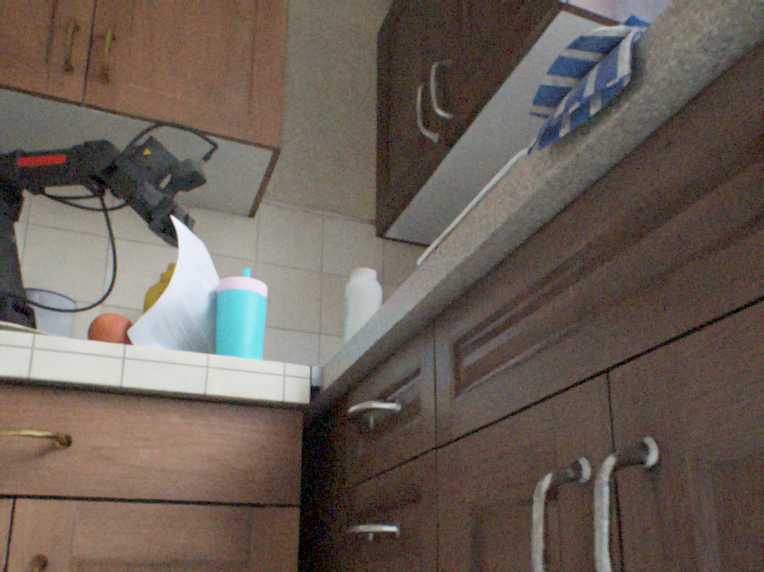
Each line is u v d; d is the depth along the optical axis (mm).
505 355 679
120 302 1619
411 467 850
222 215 1765
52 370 975
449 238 728
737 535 412
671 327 470
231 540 1041
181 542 1013
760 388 400
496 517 671
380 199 1910
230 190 1672
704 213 453
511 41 1301
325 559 1136
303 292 1803
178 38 1489
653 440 472
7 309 1240
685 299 460
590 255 573
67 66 1364
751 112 425
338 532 1087
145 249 1670
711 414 431
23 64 1348
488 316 710
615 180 539
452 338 780
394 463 901
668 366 468
